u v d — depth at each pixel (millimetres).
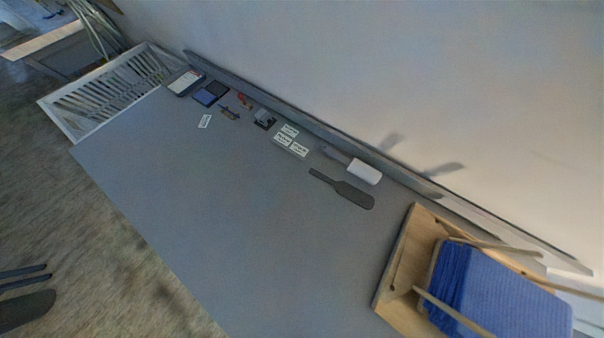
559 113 171
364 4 195
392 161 421
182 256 378
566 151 193
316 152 488
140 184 455
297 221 406
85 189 1358
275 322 325
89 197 1328
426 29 180
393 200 423
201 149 500
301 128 527
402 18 185
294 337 315
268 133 521
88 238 1196
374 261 366
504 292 262
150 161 486
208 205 427
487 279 269
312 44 282
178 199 435
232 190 443
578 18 124
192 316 996
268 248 382
